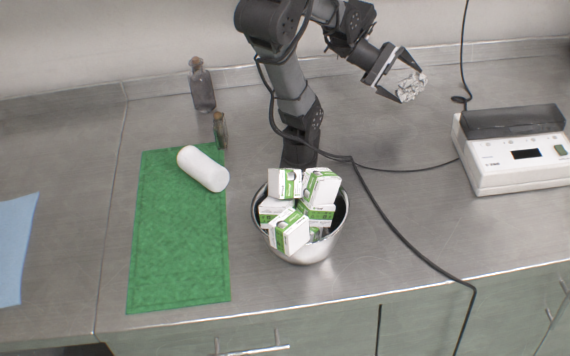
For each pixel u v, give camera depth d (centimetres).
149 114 127.7
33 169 114.2
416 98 131.8
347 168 114.6
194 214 104.9
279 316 91.7
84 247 99.1
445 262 97.4
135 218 104.0
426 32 141.7
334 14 100.3
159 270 95.3
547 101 131.4
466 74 139.2
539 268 97.2
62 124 125.4
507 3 139.6
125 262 96.9
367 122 125.3
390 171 113.6
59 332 86.0
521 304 110.3
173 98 132.1
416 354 117.2
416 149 118.8
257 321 91.6
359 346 109.2
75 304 90.1
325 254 94.7
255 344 101.2
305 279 94.9
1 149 119.1
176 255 97.8
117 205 106.9
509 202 107.7
